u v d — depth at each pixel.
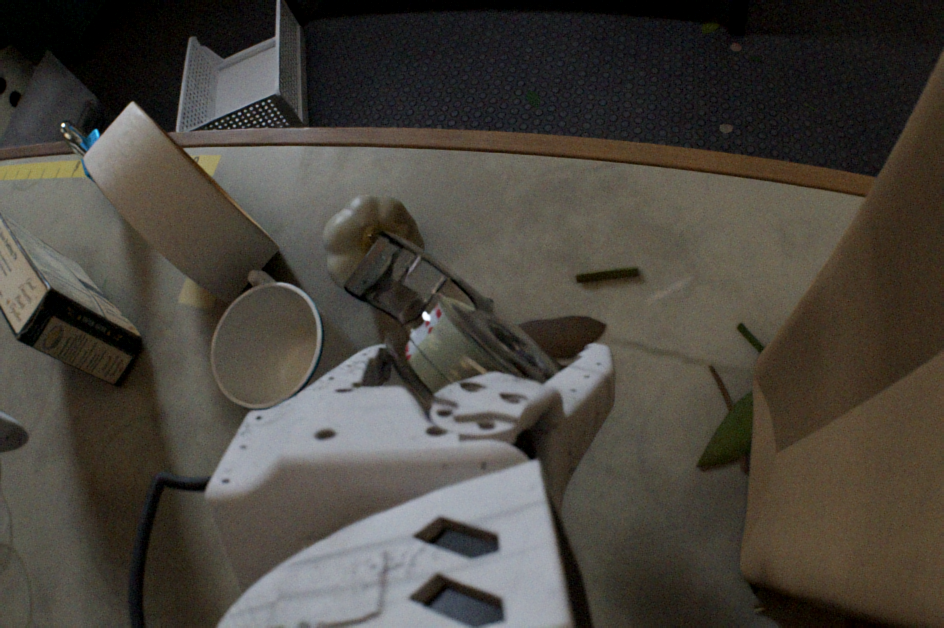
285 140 0.369
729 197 0.296
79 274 0.337
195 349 0.331
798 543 0.159
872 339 0.124
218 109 1.661
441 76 1.526
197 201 0.250
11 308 0.261
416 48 1.582
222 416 0.313
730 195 0.297
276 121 1.502
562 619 0.069
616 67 1.430
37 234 0.405
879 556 0.099
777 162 0.297
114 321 0.315
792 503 0.177
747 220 0.290
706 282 0.284
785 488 0.188
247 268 0.289
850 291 0.140
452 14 1.604
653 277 0.291
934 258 0.092
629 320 0.286
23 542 0.314
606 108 1.393
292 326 0.302
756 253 0.284
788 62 1.343
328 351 0.257
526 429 0.123
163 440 0.316
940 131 0.084
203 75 1.757
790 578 0.158
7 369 0.366
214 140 0.385
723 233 0.291
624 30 1.468
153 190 0.242
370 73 1.584
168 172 0.243
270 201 0.355
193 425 0.315
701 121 1.332
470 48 1.542
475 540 0.093
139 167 0.240
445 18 1.604
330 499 0.110
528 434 0.123
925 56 1.271
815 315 0.170
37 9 1.698
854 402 0.132
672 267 0.290
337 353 0.267
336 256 0.290
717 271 0.285
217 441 0.308
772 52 1.362
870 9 1.355
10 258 0.275
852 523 0.120
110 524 0.305
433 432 0.117
